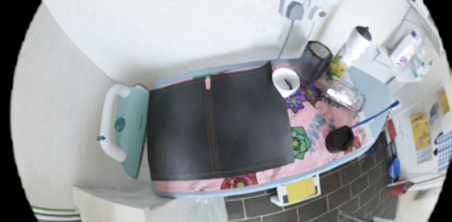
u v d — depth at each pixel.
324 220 0.840
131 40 0.305
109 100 0.248
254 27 0.367
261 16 0.328
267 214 0.942
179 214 0.264
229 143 0.315
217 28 0.355
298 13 0.266
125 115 0.301
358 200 0.839
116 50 0.313
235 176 0.287
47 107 0.108
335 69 0.329
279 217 0.920
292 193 0.790
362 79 0.365
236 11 0.307
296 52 0.490
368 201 0.796
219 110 0.346
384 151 0.970
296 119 0.328
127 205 0.154
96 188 0.247
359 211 0.780
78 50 0.213
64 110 0.179
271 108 0.338
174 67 0.479
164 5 0.243
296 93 0.352
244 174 0.287
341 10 0.267
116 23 0.228
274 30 0.382
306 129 0.316
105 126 0.226
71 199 0.125
